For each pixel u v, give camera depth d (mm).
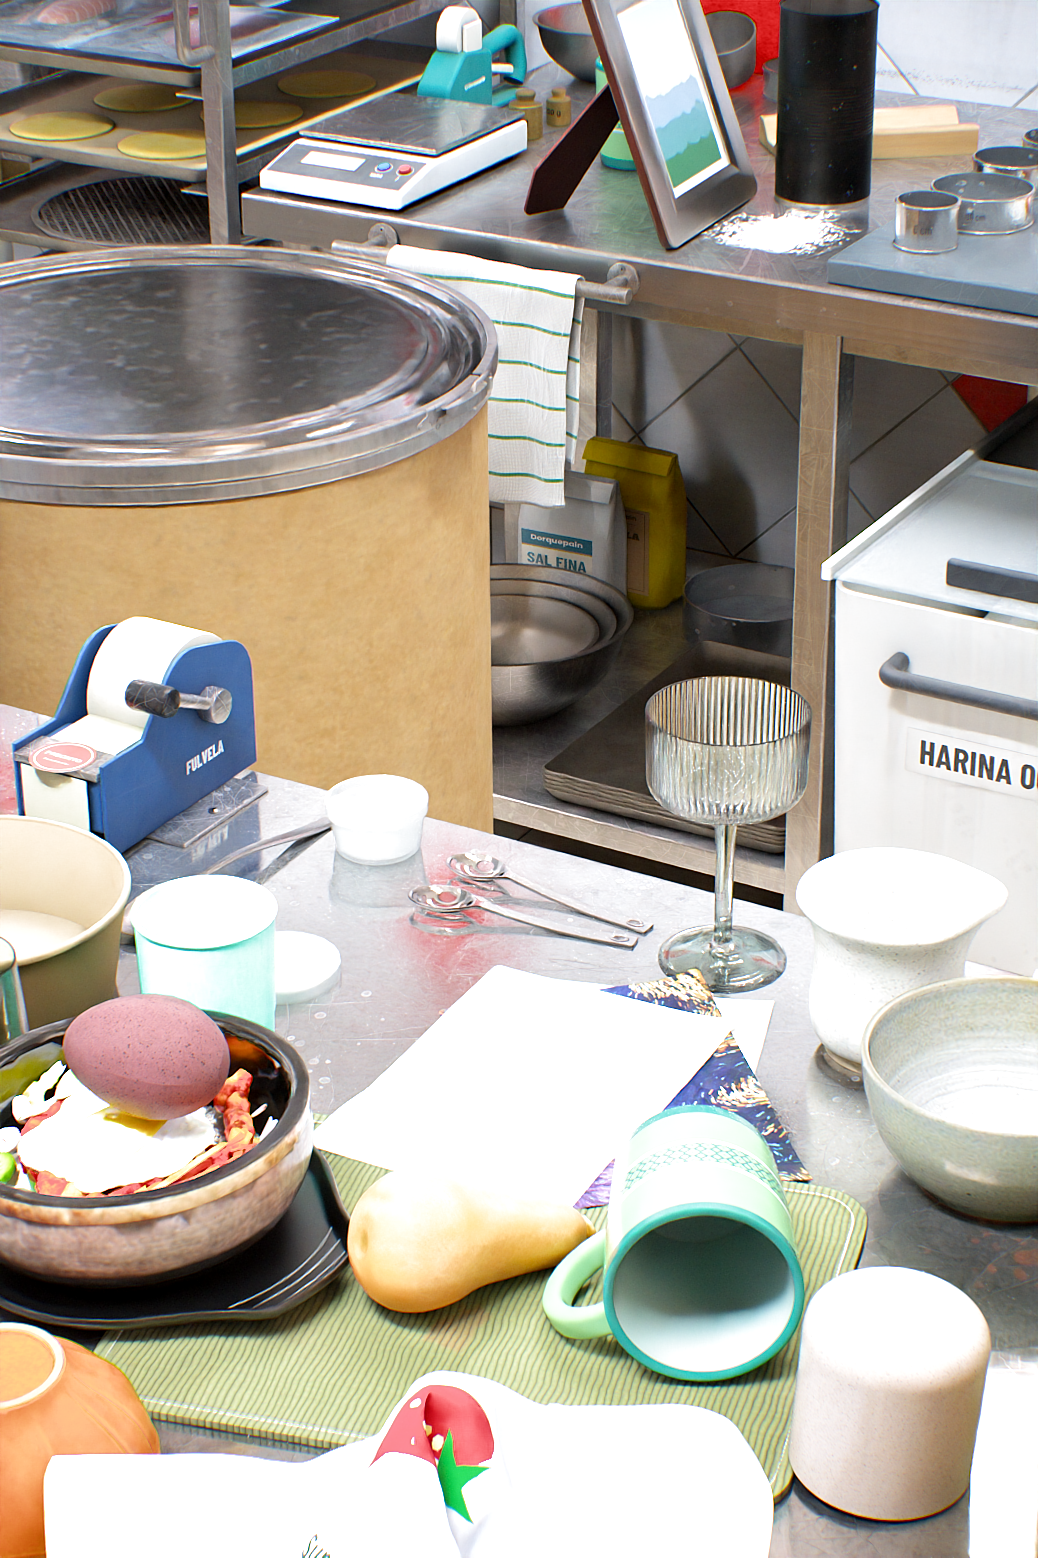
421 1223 1404
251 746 1956
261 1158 1423
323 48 3459
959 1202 1500
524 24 3780
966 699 2819
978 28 3551
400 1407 1272
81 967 1653
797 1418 1326
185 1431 1373
